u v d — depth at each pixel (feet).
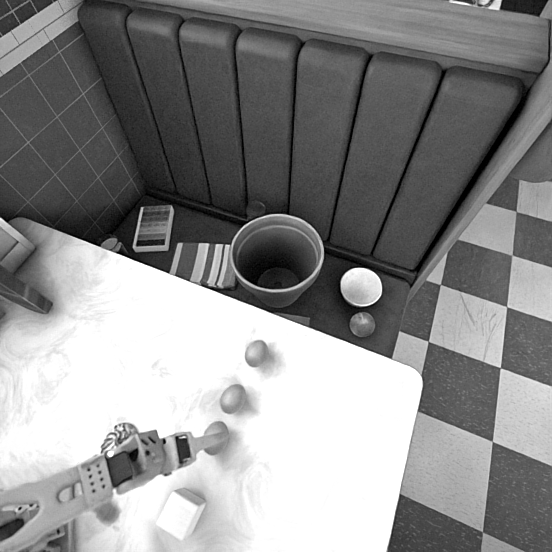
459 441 4.046
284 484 1.767
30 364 2.121
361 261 3.568
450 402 4.265
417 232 2.947
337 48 2.159
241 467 1.812
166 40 2.456
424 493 3.800
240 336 2.174
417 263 3.270
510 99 1.913
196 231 3.800
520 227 5.555
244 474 1.795
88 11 2.558
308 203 3.206
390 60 2.075
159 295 2.334
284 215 2.984
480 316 4.816
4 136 2.478
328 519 1.687
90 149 3.224
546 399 4.246
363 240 3.303
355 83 2.180
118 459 1.318
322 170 2.833
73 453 1.867
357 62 2.104
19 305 2.329
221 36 2.309
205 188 3.666
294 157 2.852
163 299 2.318
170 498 1.612
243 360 2.097
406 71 2.035
